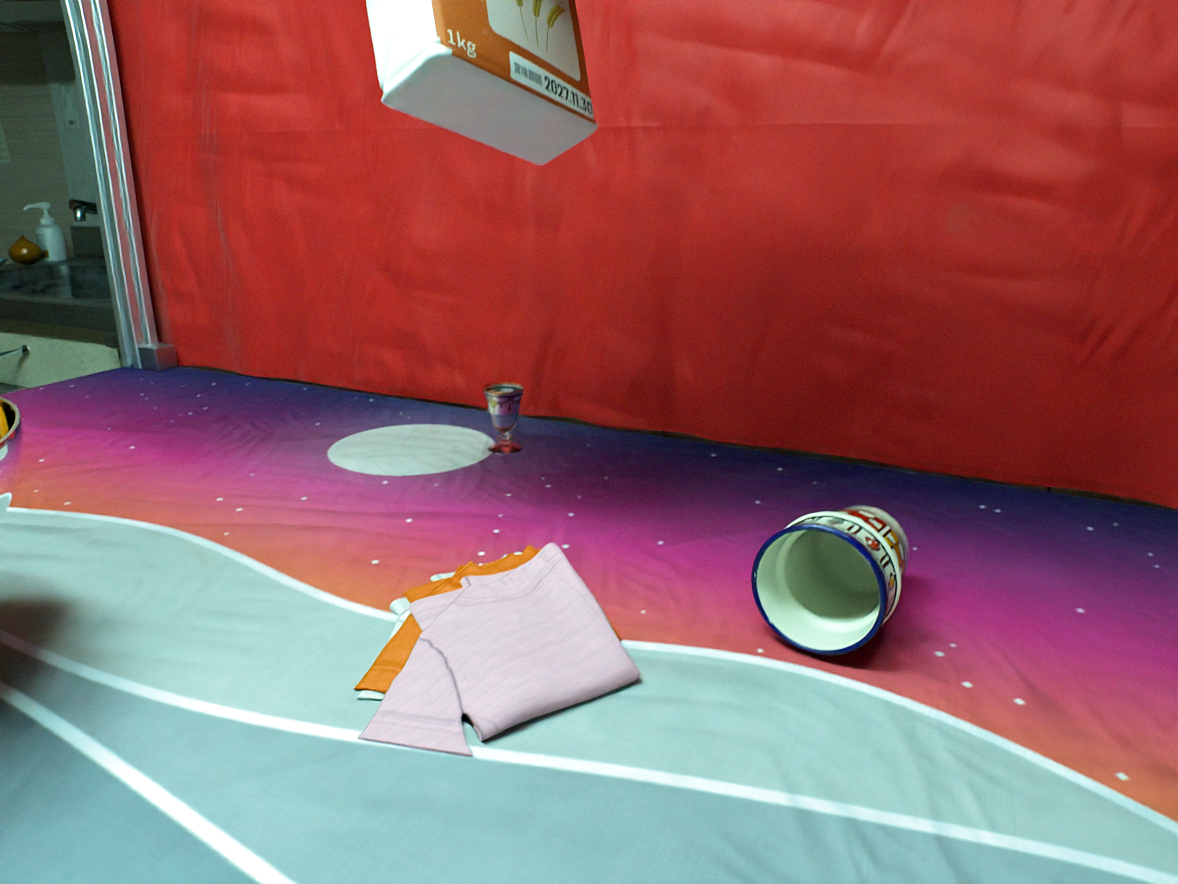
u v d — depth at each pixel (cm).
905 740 41.4
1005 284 74.0
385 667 45.8
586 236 89.9
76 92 208.0
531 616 47.5
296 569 58.3
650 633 50.6
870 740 41.4
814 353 83.2
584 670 44.2
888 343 80.1
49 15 172.3
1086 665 48.2
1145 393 72.3
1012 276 73.5
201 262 115.1
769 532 66.1
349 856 33.6
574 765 39.1
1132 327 70.9
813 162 77.2
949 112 71.5
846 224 77.9
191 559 59.6
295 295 109.3
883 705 44.2
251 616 52.0
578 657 45.0
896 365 80.3
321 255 105.6
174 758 39.0
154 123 109.4
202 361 121.2
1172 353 70.4
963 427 79.1
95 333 141.3
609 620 49.1
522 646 44.9
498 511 69.3
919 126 72.9
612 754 39.9
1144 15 63.4
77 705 42.6
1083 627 52.5
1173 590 57.6
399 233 98.5
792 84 75.8
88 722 41.3
